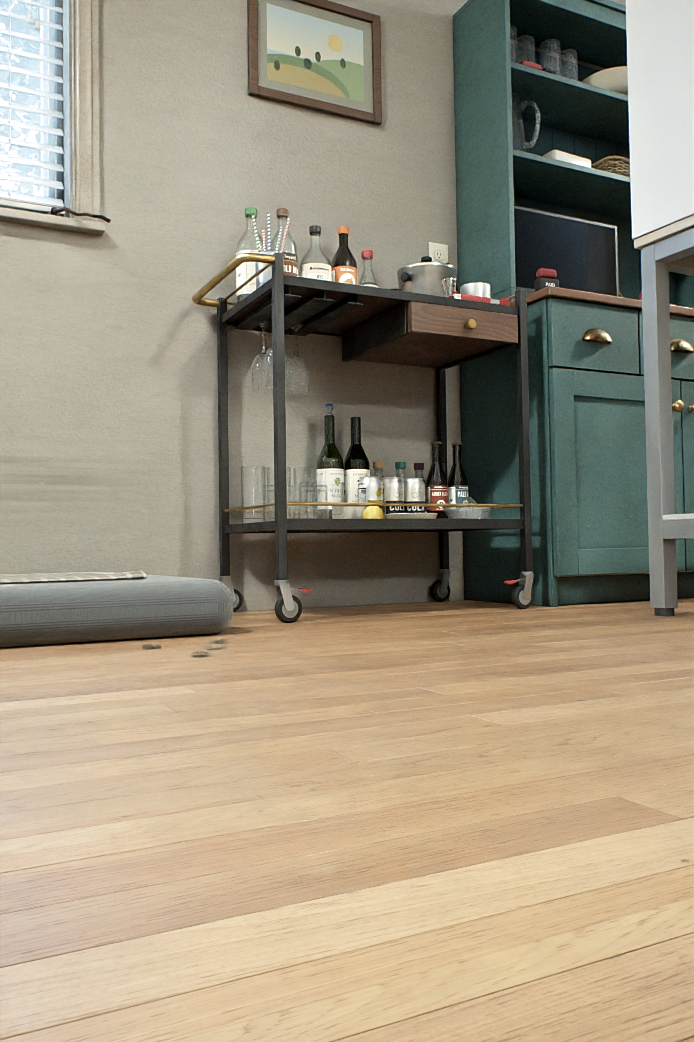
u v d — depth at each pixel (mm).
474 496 2675
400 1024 313
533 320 2426
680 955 362
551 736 777
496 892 430
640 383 2502
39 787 635
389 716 880
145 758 719
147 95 2328
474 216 2677
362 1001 329
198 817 558
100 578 1751
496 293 2578
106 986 344
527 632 1692
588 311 2423
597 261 2767
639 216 2055
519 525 2302
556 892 429
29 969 359
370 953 368
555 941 377
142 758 719
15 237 2163
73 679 1168
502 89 2552
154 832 530
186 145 2372
